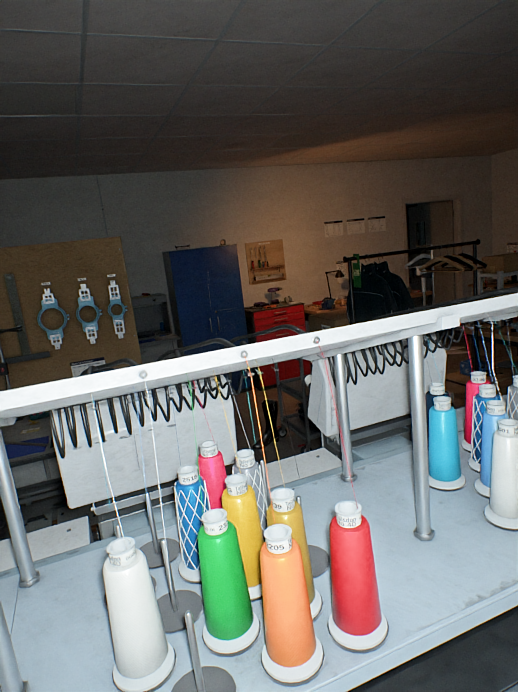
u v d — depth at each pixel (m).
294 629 0.396
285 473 0.859
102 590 0.543
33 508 2.962
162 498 0.818
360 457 0.892
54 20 1.886
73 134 3.527
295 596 0.393
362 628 0.424
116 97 2.843
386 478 0.718
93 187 5.223
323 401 0.865
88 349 3.072
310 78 2.899
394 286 3.148
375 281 3.143
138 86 2.705
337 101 3.452
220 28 2.114
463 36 2.518
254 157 5.244
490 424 0.623
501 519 0.576
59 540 0.728
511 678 0.662
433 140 5.447
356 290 3.373
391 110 3.886
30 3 1.748
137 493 0.789
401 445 0.916
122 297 3.102
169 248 5.634
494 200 7.329
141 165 4.972
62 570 0.587
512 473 0.558
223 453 0.799
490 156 7.234
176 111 3.254
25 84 2.492
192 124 3.626
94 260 3.004
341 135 4.618
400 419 0.973
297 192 6.138
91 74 2.461
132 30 2.041
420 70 2.983
